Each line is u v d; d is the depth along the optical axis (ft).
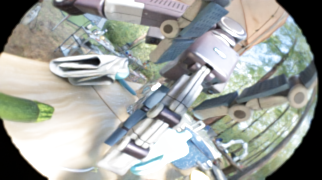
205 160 0.779
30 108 0.248
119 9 0.512
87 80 0.793
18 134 0.178
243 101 0.202
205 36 0.384
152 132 0.272
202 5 0.174
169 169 0.712
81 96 0.705
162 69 0.569
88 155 0.392
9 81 0.259
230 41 0.497
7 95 0.165
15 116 0.176
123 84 1.522
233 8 3.045
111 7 0.491
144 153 0.251
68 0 0.401
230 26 0.505
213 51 0.374
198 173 0.575
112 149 0.265
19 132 0.191
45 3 7.023
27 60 0.439
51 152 0.261
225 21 0.511
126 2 0.465
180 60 0.404
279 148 7.731
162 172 0.626
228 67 0.379
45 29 5.489
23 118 0.210
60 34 7.373
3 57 0.204
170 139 0.460
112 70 0.630
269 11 1.633
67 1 0.405
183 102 0.314
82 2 0.445
